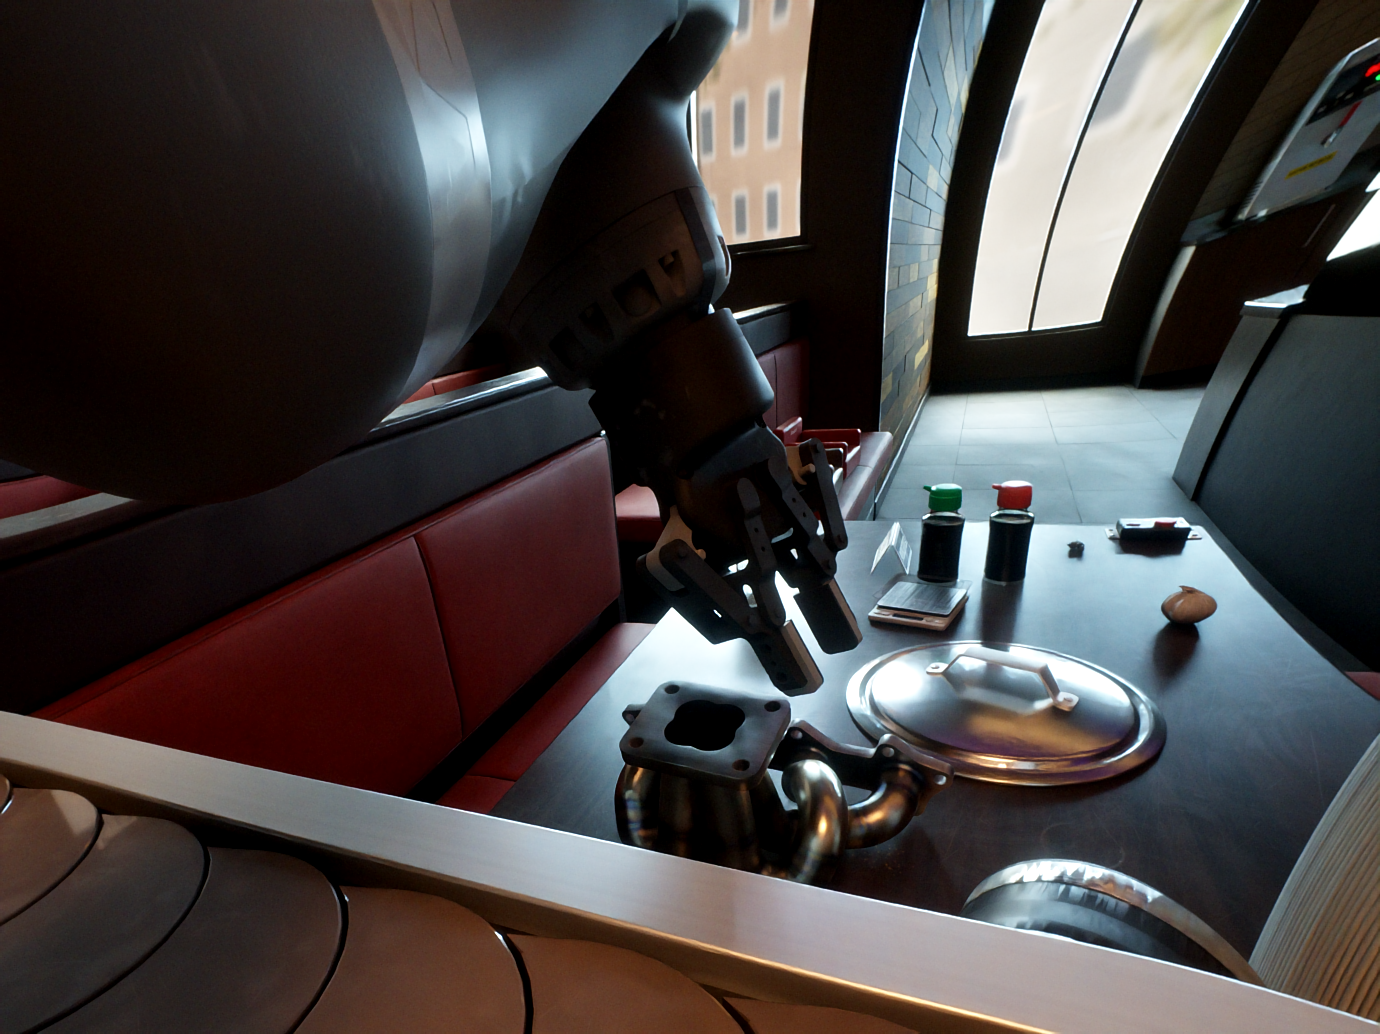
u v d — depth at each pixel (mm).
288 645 931
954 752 756
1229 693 810
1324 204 5541
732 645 1058
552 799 782
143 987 199
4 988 205
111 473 156
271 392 149
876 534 1406
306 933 210
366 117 135
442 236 163
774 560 344
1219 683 829
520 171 192
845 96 3109
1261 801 660
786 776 657
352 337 154
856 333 3491
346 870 239
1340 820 386
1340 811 386
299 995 191
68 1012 195
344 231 138
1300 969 412
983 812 687
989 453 4868
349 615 1019
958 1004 162
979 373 7010
